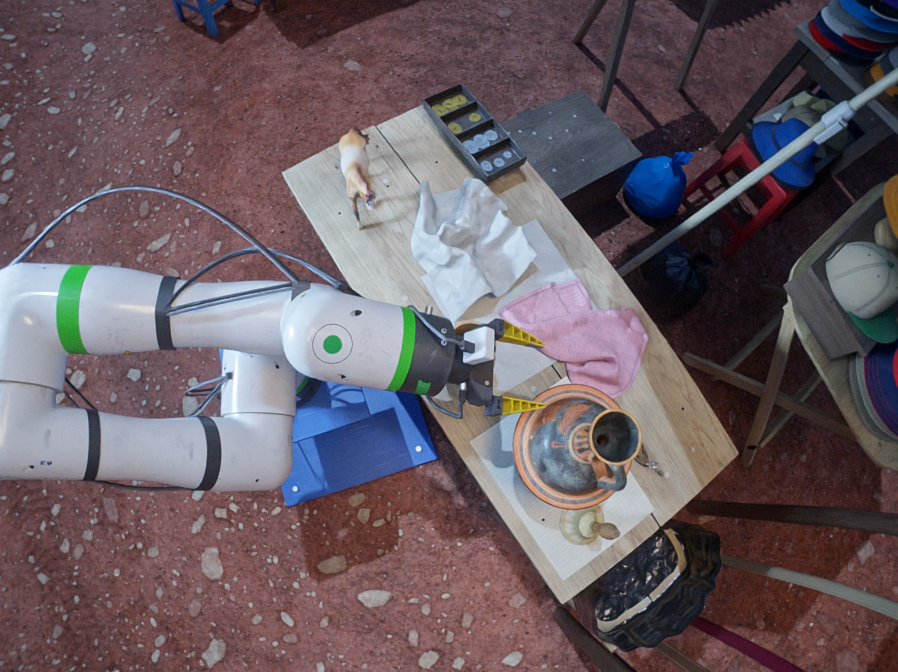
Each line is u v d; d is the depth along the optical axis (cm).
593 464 59.1
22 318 45.9
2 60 199.3
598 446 54.3
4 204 175.8
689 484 80.4
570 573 75.7
